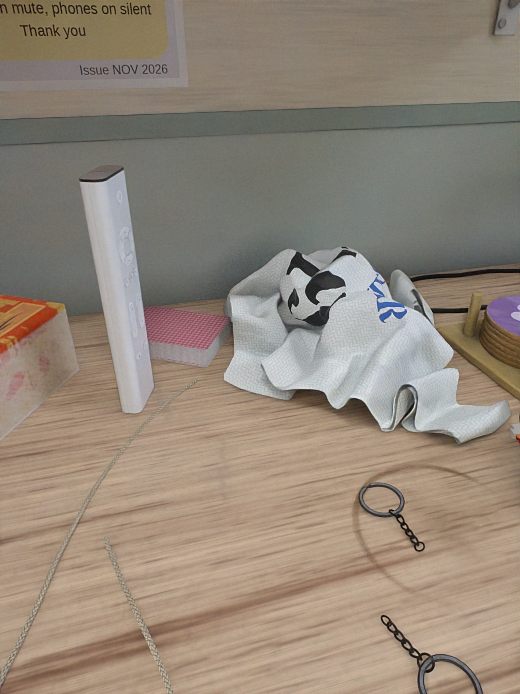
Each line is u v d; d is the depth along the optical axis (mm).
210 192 499
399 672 228
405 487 323
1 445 357
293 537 290
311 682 225
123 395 377
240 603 256
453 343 464
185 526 297
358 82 485
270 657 234
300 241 552
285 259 460
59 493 319
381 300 378
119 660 233
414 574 270
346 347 396
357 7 452
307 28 450
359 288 424
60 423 378
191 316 485
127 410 384
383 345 367
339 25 456
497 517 302
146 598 259
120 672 229
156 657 231
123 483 326
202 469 337
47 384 402
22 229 471
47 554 281
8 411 364
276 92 470
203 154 480
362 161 525
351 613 252
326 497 316
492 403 397
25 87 416
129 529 296
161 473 334
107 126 445
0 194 451
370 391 351
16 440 362
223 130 472
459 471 335
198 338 449
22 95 419
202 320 478
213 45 438
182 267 531
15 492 320
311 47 459
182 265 530
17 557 280
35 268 492
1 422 359
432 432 368
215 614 252
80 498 316
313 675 227
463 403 397
